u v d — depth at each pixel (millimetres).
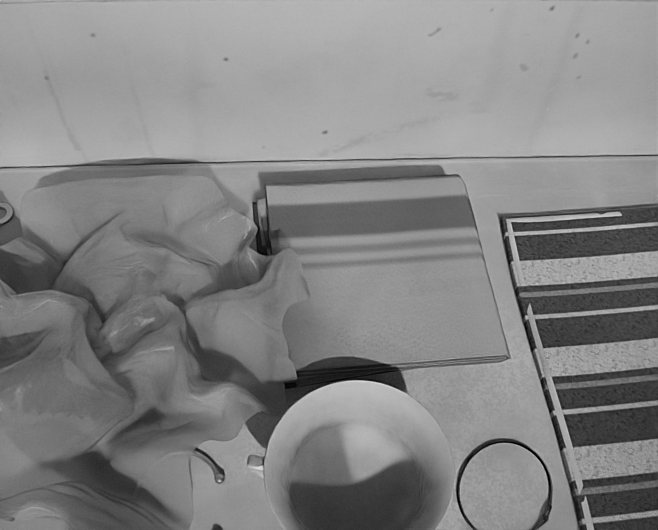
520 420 501
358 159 619
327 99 560
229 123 575
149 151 595
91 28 492
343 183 555
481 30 514
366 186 555
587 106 582
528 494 475
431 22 506
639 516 463
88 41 501
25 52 505
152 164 602
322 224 535
